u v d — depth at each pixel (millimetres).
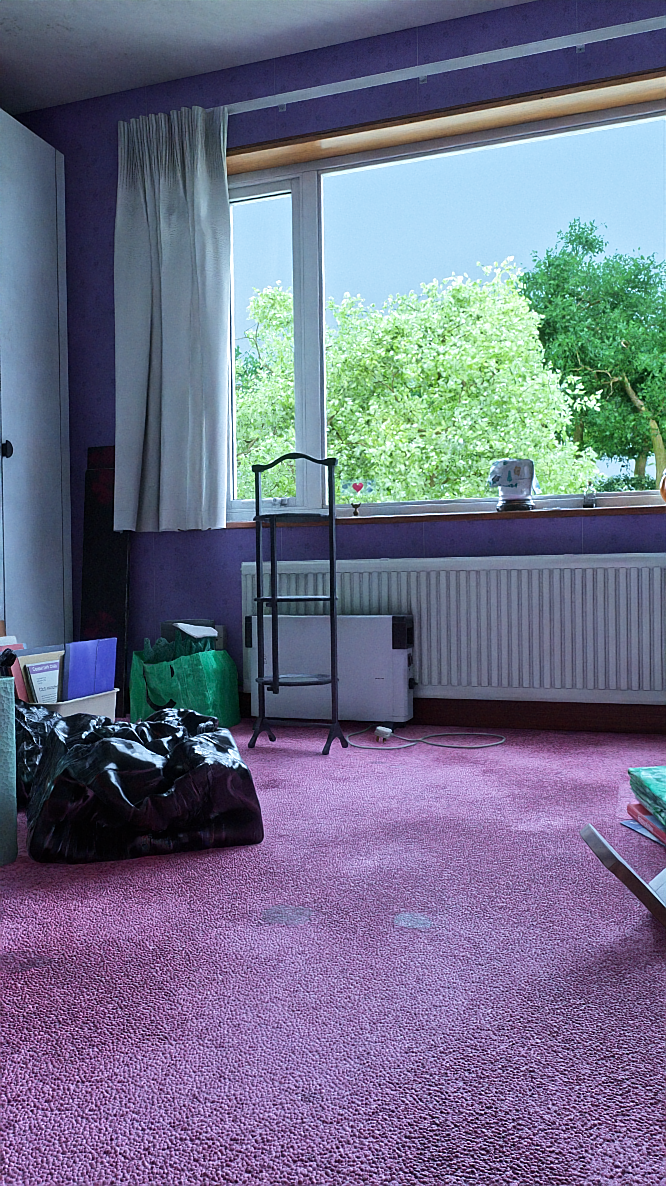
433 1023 1005
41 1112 846
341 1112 836
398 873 1516
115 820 1637
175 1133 809
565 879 1476
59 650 2521
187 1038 976
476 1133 804
